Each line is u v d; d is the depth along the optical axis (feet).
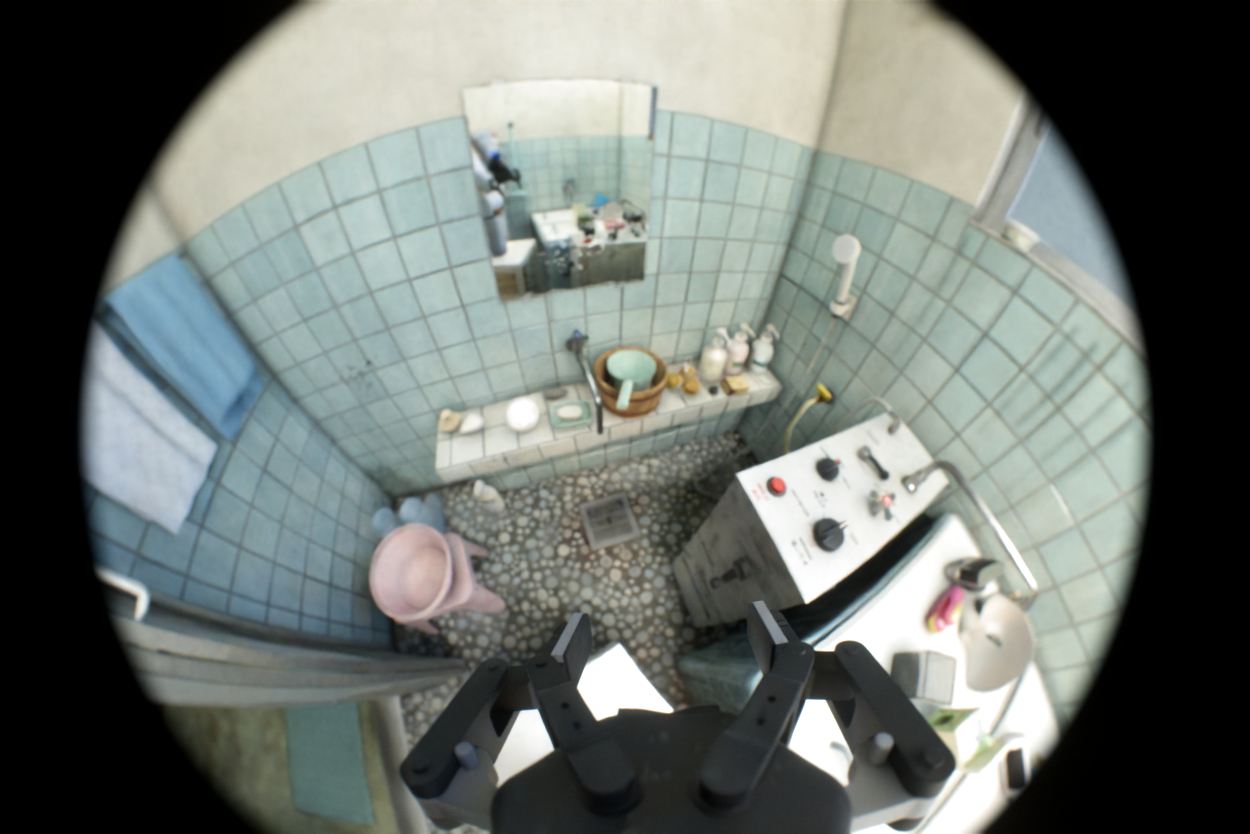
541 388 3.190
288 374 1.830
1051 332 0.649
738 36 0.968
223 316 1.133
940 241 1.177
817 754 0.766
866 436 1.733
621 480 4.058
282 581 1.426
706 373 3.264
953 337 1.334
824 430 2.893
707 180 1.918
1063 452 0.670
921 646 0.982
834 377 2.597
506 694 0.274
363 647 2.052
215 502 1.001
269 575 1.318
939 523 1.483
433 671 1.923
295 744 1.378
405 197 1.381
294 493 1.856
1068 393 0.608
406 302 1.952
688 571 2.649
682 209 2.092
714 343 3.027
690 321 3.107
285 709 1.605
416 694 2.222
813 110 1.442
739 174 1.912
